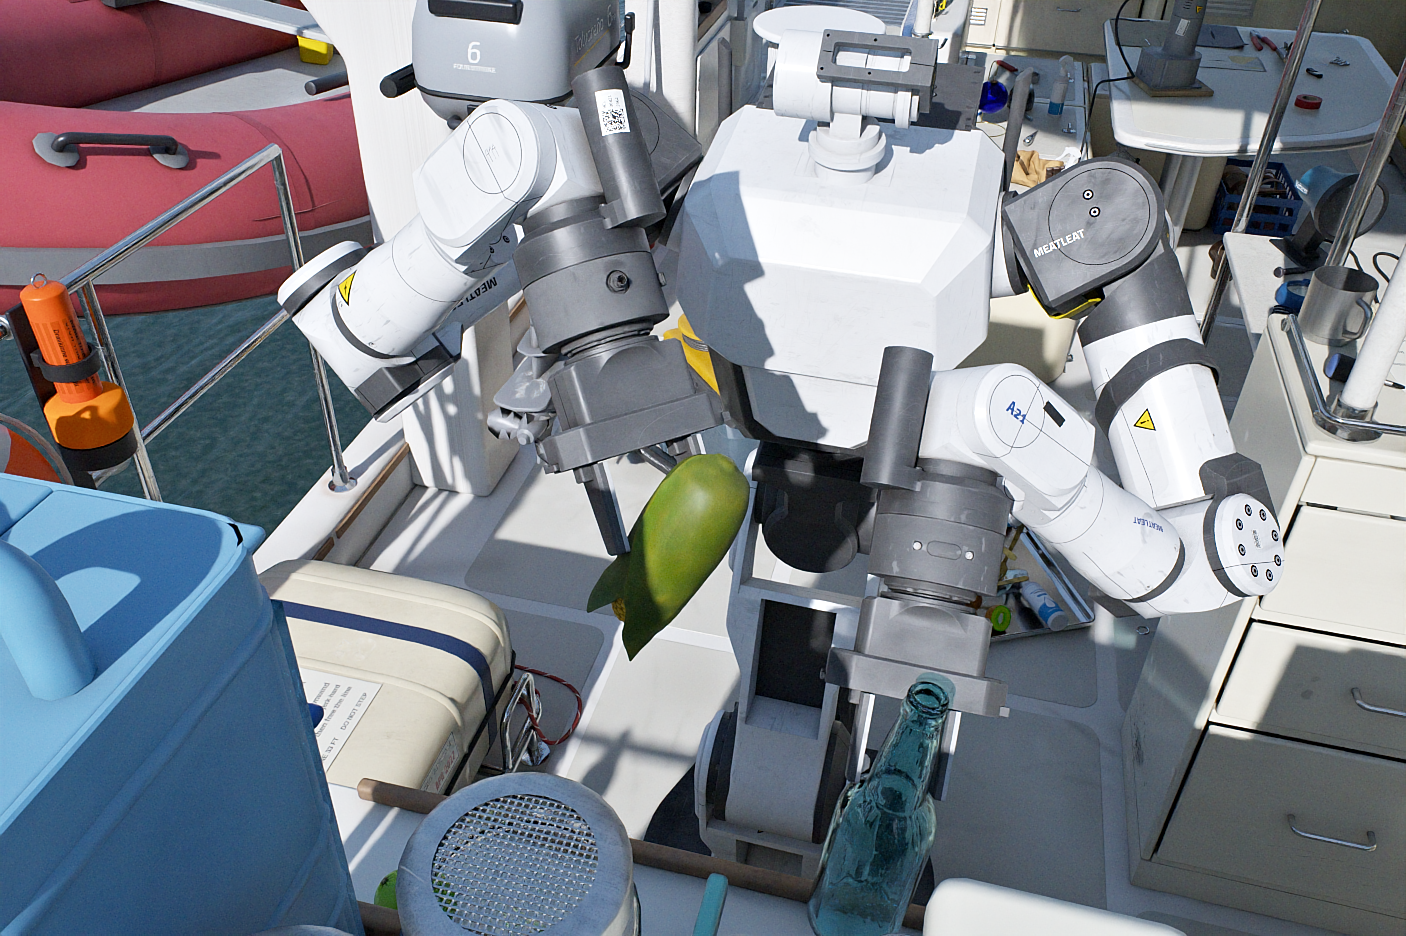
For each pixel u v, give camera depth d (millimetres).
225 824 394
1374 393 1420
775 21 4365
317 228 2672
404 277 808
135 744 339
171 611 357
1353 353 1620
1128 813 2076
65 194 2204
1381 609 1536
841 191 948
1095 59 5677
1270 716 1683
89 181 2234
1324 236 2084
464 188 729
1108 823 2082
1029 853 2025
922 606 766
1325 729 1672
